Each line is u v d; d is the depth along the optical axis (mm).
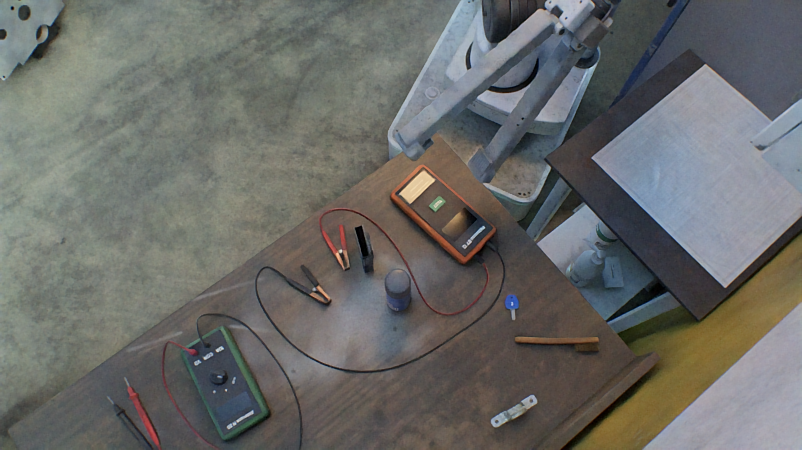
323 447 1022
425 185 1143
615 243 1743
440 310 1100
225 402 1010
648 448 689
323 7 2405
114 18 2398
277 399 1050
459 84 849
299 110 2246
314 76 2296
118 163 2179
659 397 848
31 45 2238
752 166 1191
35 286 2025
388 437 1027
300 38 2356
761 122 1224
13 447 1851
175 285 2021
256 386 1036
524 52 823
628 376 980
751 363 691
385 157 2175
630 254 1732
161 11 2407
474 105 1685
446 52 1995
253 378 1050
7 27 2112
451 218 1120
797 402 514
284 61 2320
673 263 1126
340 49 2336
